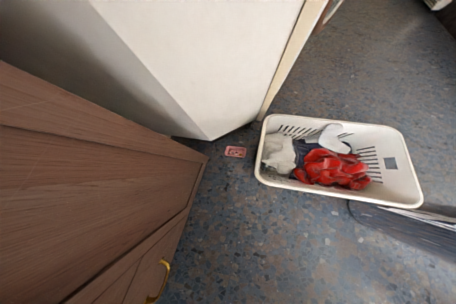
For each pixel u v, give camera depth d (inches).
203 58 6.30
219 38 5.79
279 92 30.93
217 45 6.05
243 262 17.59
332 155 17.53
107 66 5.73
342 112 27.90
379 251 17.69
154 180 8.50
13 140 2.90
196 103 9.30
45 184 3.57
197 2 4.31
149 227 9.33
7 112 2.62
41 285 4.04
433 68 33.05
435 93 29.47
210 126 14.35
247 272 17.13
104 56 5.14
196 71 6.79
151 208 8.97
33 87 2.85
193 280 16.94
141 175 7.19
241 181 22.22
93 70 6.20
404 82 31.22
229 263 17.58
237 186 21.88
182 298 16.24
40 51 5.43
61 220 4.13
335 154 17.92
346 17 45.48
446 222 11.07
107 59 5.29
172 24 4.51
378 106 28.33
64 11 3.62
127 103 9.71
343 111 28.01
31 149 3.18
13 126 2.83
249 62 8.14
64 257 4.47
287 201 20.68
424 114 27.10
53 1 3.40
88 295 5.53
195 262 17.72
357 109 28.13
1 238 3.07
